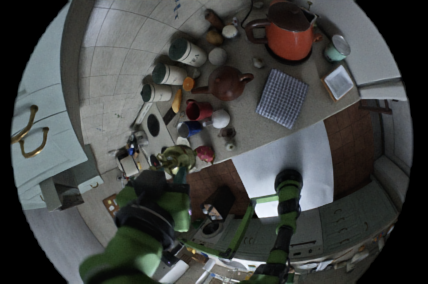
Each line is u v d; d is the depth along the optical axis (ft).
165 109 2.272
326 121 2.727
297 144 1.550
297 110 0.952
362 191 1.504
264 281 0.283
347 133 2.257
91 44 0.445
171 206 0.345
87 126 1.561
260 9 0.786
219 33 1.168
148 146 3.176
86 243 1.750
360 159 1.937
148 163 3.506
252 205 1.801
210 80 1.187
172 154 0.849
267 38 0.785
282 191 1.466
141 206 0.290
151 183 0.351
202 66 1.572
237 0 0.719
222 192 5.328
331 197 1.288
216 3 0.745
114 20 0.402
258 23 0.572
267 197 1.775
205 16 0.876
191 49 1.169
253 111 1.415
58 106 0.218
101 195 5.211
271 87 1.019
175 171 0.850
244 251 3.208
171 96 2.081
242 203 5.672
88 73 0.740
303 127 1.126
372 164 1.429
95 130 1.910
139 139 2.835
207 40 1.254
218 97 1.272
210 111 1.663
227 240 4.262
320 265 0.884
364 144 1.742
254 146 1.544
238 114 1.534
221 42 1.215
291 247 2.243
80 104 1.006
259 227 4.187
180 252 5.980
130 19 0.524
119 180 6.816
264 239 3.345
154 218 0.264
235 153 1.730
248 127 1.514
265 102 1.102
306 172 1.549
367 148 1.637
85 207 3.776
